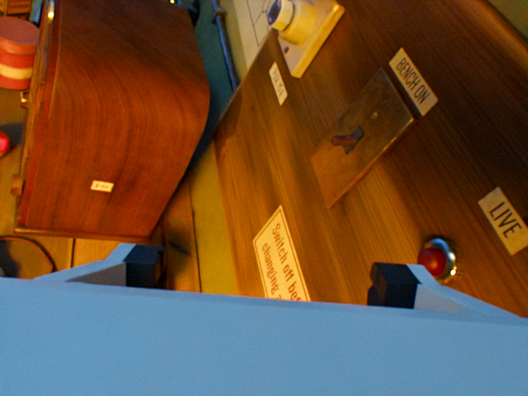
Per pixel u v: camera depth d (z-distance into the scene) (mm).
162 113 540
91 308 80
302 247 447
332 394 61
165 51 577
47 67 494
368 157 374
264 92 587
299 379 64
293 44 509
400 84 363
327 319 80
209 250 715
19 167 692
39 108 494
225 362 67
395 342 74
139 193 628
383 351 72
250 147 595
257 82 611
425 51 345
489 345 75
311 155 451
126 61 525
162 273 140
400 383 64
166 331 74
